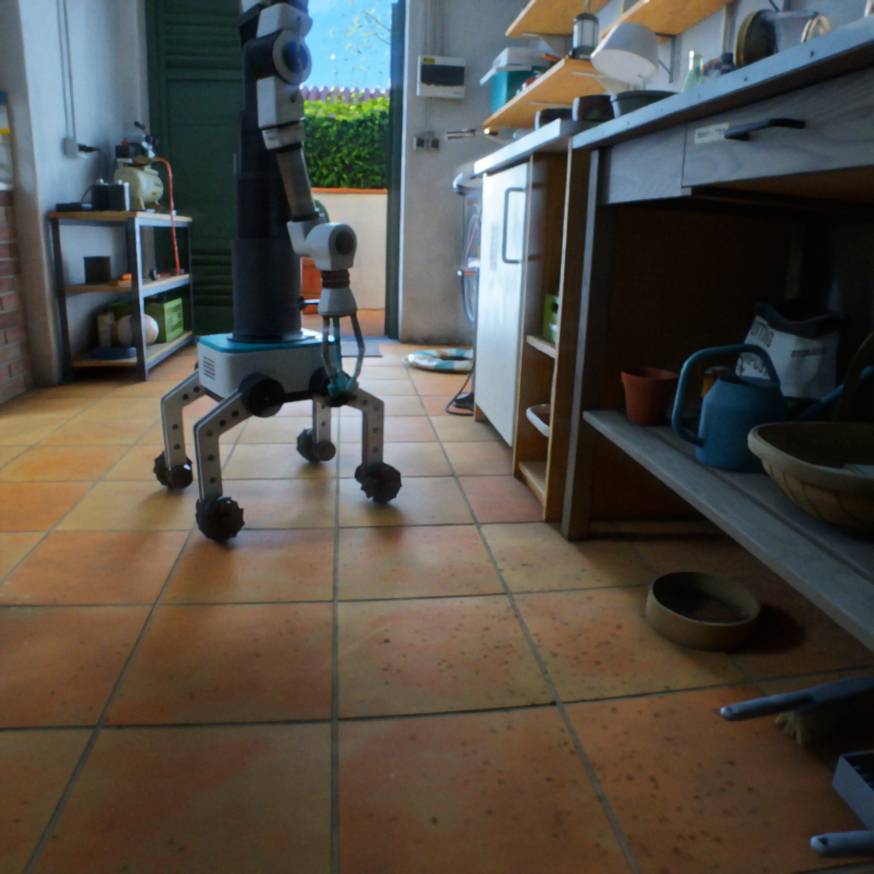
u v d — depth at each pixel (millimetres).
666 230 1421
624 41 1697
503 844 702
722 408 1022
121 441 2046
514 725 895
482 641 1093
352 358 3554
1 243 2427
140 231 3676
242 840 690
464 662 1035
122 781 757
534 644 1090
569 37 2997
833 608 642
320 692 949
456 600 1219
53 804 716
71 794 732
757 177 770
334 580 1276
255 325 1482
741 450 1021
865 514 748
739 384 1097
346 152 6281
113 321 3221
